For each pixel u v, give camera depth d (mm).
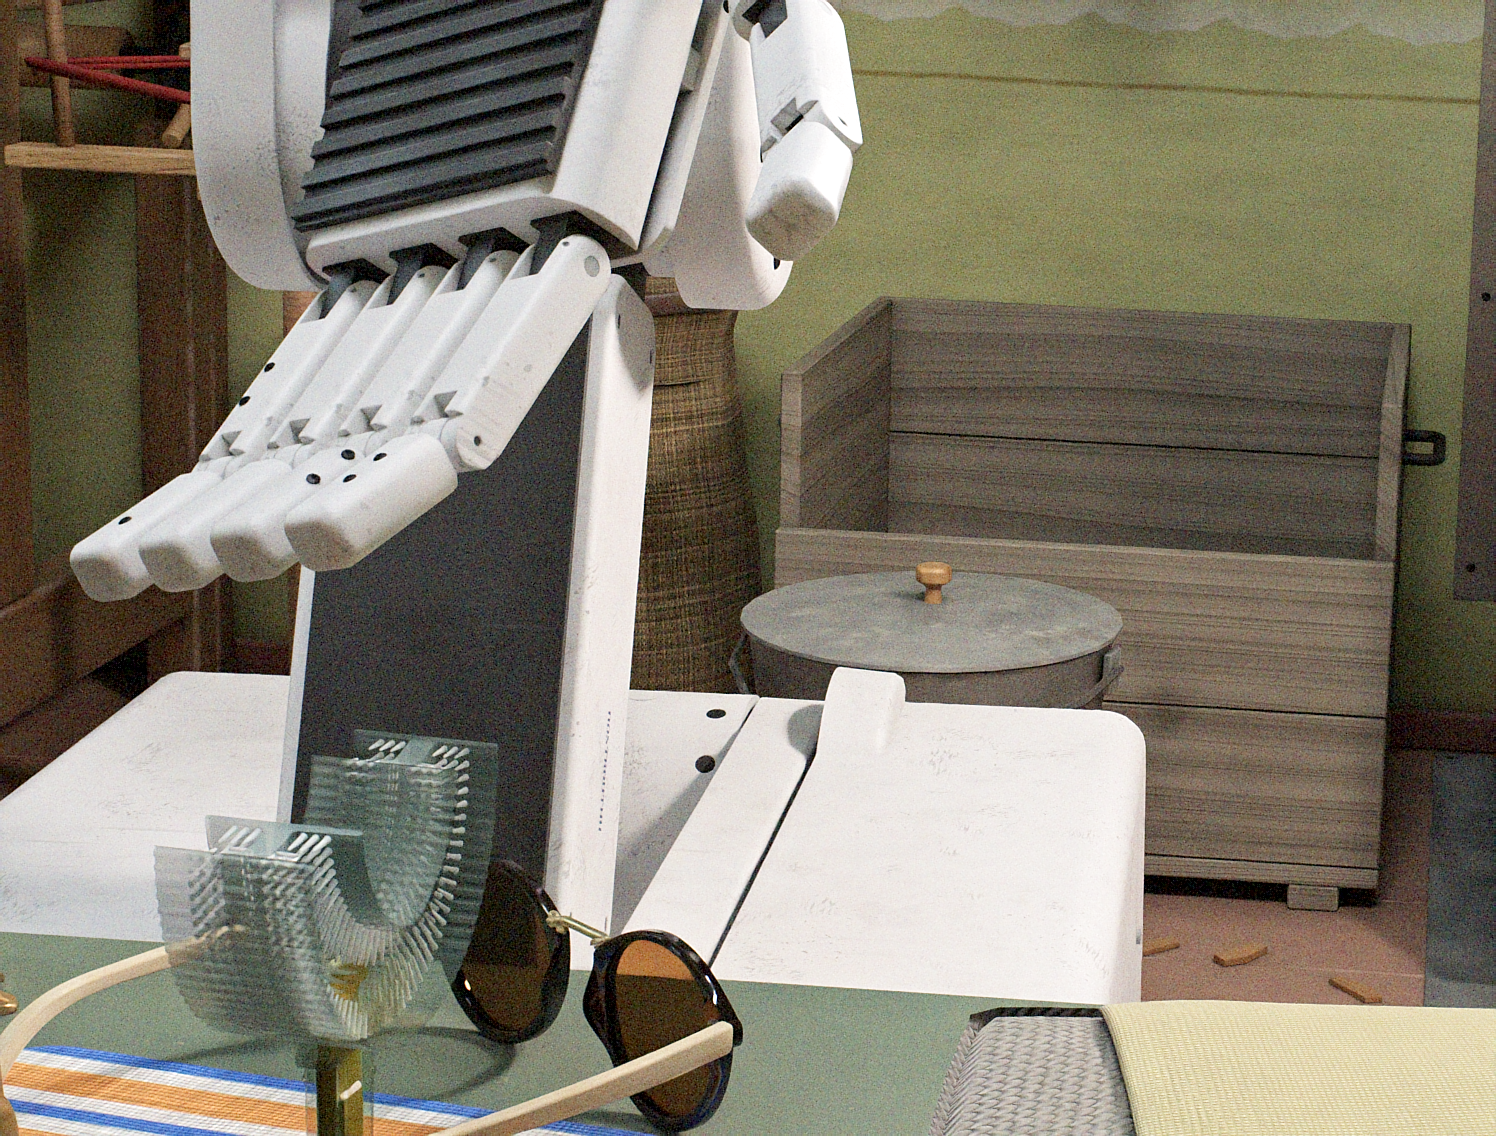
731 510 2639
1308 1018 735
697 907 1287
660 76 595
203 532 548
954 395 2780
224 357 2838
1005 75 2791
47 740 2714
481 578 1174
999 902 1301
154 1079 791
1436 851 2568
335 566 526
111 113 2856
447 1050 822
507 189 581
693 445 2600
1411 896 2466
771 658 2140
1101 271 2818
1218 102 2782
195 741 1473
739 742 1515
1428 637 2858
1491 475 2825
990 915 1286
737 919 1269
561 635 1171
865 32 2793
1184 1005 745
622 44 590
